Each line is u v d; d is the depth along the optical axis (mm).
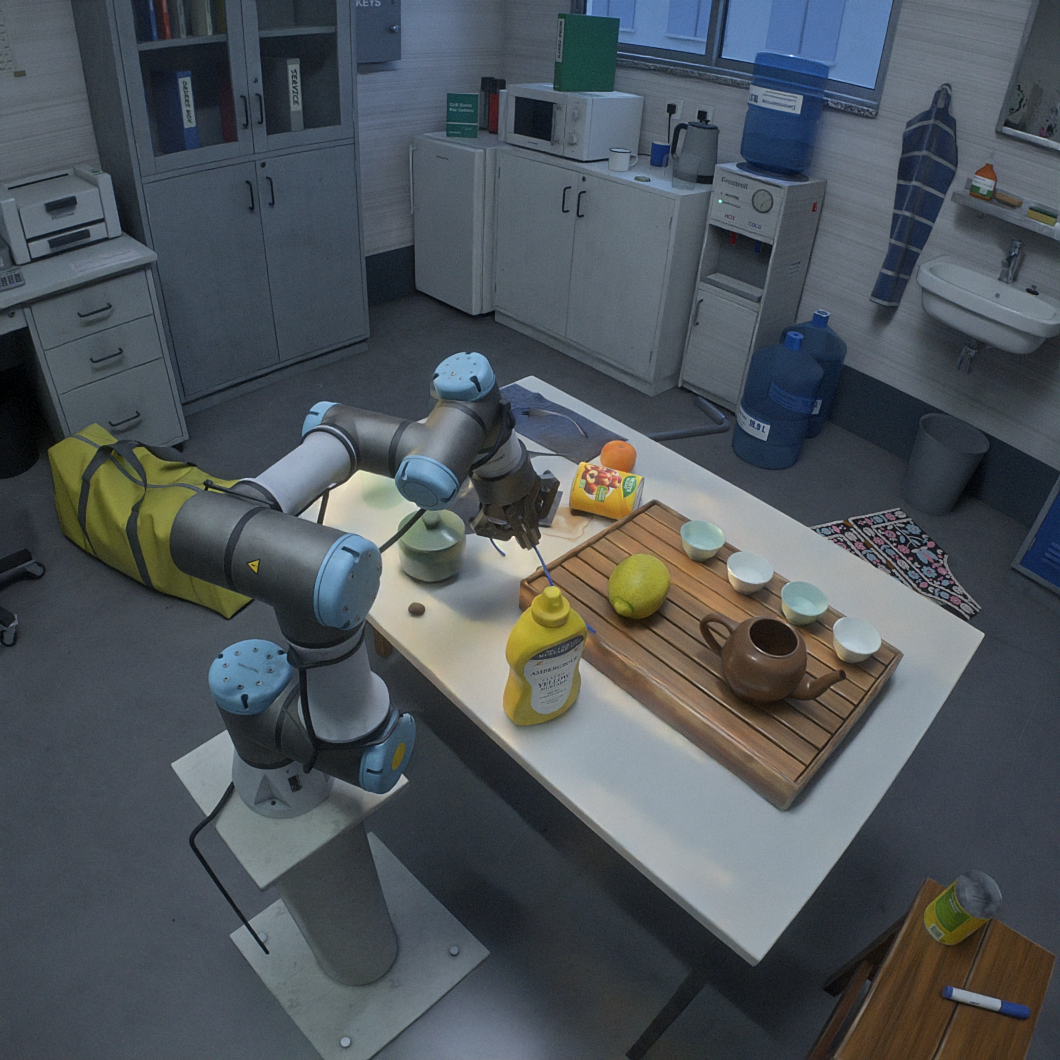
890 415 2752
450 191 3174
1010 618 2102
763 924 670
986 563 2309
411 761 1633
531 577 974
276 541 542
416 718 1726
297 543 540
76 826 1405
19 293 1793
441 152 3099
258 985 1206
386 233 3437
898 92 2154
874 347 2678
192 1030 1121
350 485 1190
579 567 1000
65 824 1404
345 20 2280
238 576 549
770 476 2619
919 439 2424
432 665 911
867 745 845
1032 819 1545
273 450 2561
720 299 2713
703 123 2561
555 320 3200
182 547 559
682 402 3000
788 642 854
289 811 804
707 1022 1208
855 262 2578
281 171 2452
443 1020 1194
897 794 1610
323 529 556
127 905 1289
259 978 1217
